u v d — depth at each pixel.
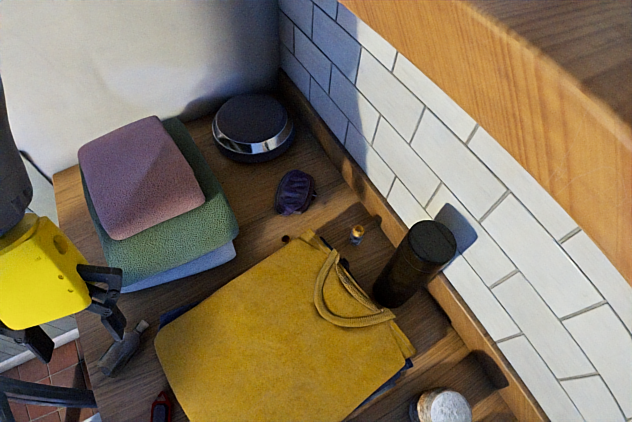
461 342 0.563
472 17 0.073
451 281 0.541
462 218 0.453
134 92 0.681
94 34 0.547
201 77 0.739
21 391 0.611
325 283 0.557
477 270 0.468
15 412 1.159
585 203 0.067
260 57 0.777
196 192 0.525
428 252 0.405
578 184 0.067
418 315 0.587
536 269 0.368
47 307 0.296
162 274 0.573
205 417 0.440
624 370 0.293
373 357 0.493
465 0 0.074
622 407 0.302
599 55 0.066
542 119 0.068
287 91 0.825
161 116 0.766
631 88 0.060
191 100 0.774
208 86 0.768
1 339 1.082
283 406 0.452
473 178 0.404
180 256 0.525
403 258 0.435
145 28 0.590
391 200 0.609
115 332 0.346
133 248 0.499
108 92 0.649
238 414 0.443
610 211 0.062
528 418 0.467
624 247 0.062
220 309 0.515
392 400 0.513
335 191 0.719
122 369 0.517
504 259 0.410
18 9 0.438
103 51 0.580
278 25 0.732
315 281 0.556
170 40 0.634
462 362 0.546
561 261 0.331
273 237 0.656
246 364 0.482
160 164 0.524
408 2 0.088
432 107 0.416
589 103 0.058
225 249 0.597
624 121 0.054
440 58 0.087
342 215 0.688
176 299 0.584
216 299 0.523
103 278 0.322
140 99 0.702
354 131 0.625
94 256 0.618
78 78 0.592
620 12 0.084
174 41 0.640
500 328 0.470
